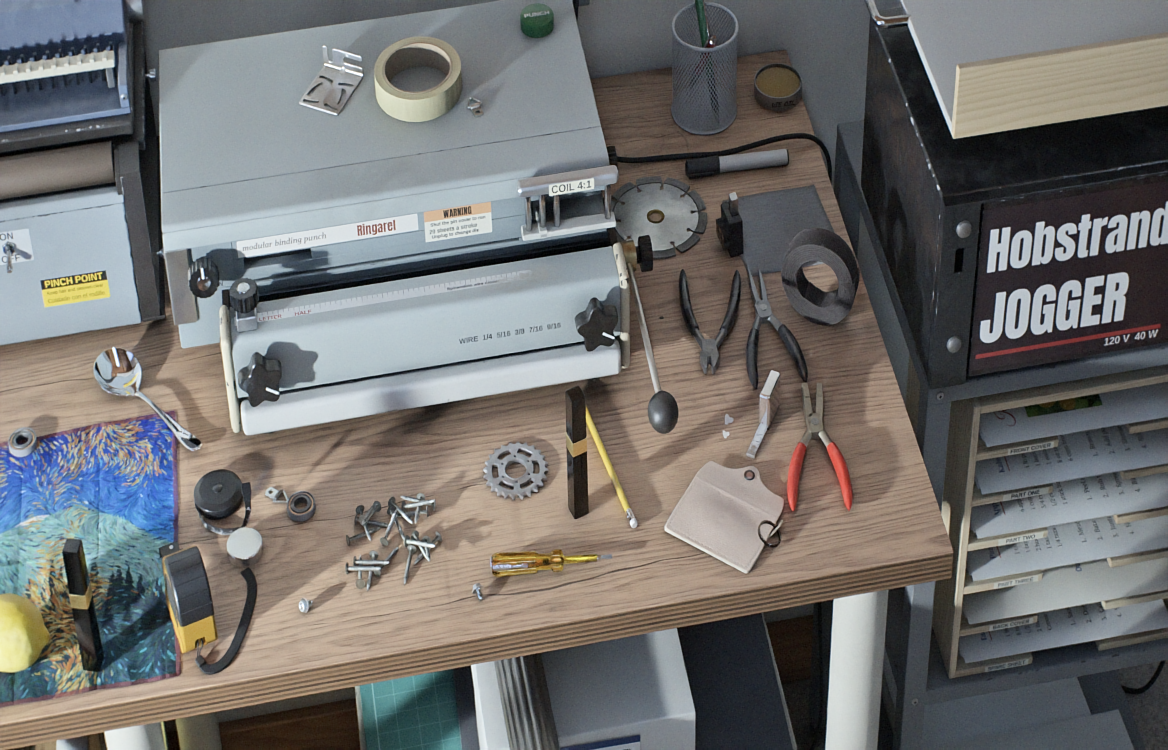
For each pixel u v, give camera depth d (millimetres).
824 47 2869
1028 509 2679
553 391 2452
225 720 3281
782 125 2752
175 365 2493
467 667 2716
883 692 3209
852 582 2281
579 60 2515
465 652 2232
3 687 2194
